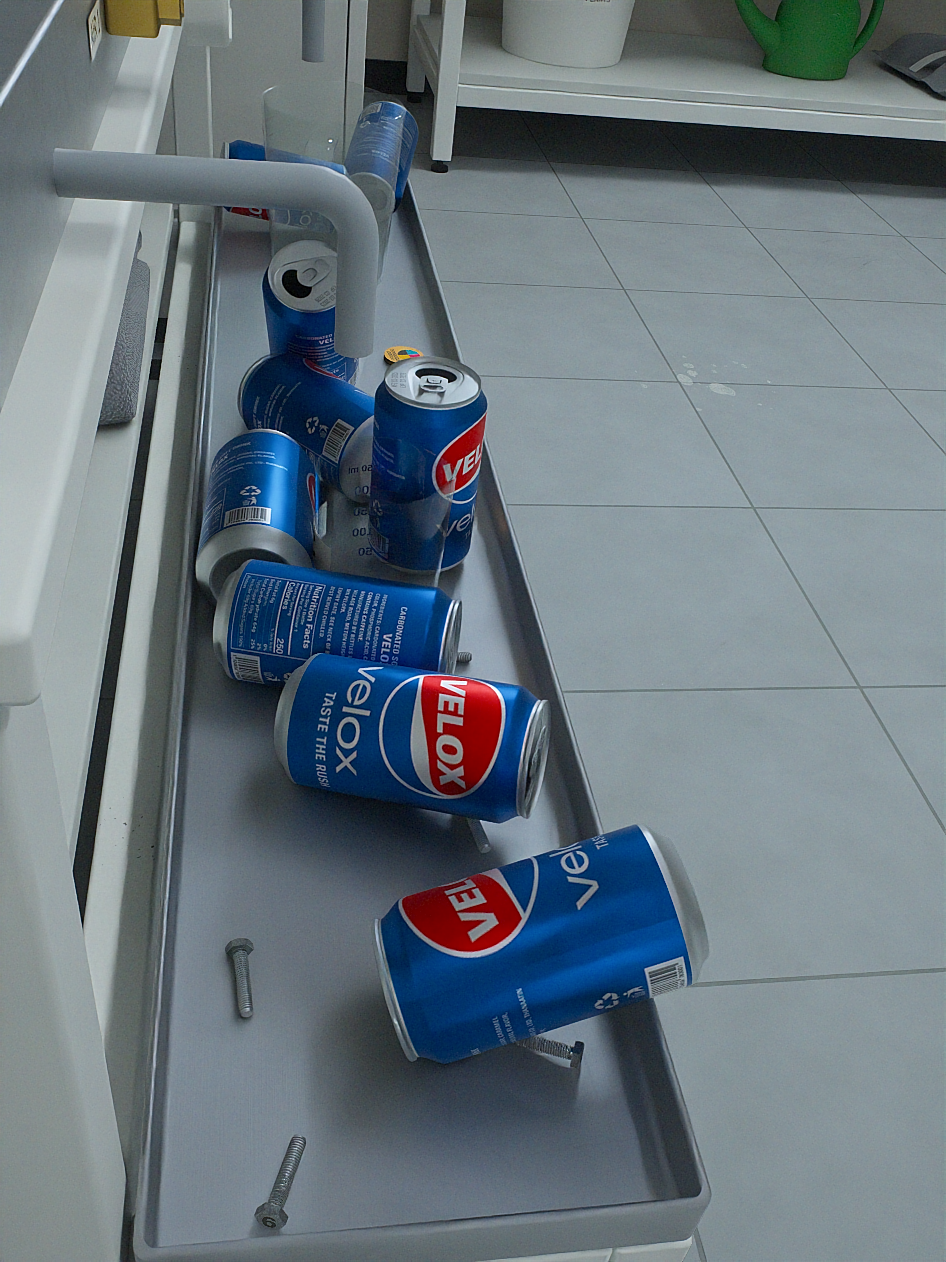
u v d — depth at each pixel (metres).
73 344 0.264
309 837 0.530
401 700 0.510
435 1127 0.429
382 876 0.517
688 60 2.227
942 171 2.418
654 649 1.067
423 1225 0.377
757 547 1.220
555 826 0.550
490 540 0.733
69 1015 0.281
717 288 1.778
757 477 1.336
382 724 0.506
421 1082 0.442
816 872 0.877
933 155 2.509
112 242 0.312
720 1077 0.734
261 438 0.676
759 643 1.091
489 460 0.763
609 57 2.103
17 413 0.238
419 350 0.934
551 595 1.116
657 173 2.202
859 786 0.954
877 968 0.813
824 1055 0.755
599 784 0.925
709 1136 0.703
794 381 1.547
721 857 0.878
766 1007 0.779
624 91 2.029
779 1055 0.751
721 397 1.487
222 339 0.913
